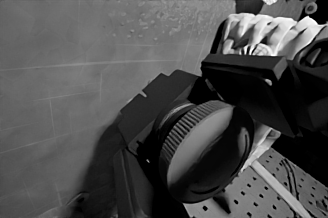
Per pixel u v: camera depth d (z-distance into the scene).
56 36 0.099
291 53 0.131
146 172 0.070
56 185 0.165
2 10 0.076
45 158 0.140
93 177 0.198
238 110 0.057
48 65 0.104
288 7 0.315
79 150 0.161
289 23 0.138
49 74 0.108
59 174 0.160
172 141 0.052
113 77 0.144
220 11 0.187
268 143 0.274
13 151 0.117
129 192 0.051
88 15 0.104
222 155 0.056
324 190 0.480
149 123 0.072
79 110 0.138
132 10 0.122
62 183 0.169
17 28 0.084
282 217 0.373
